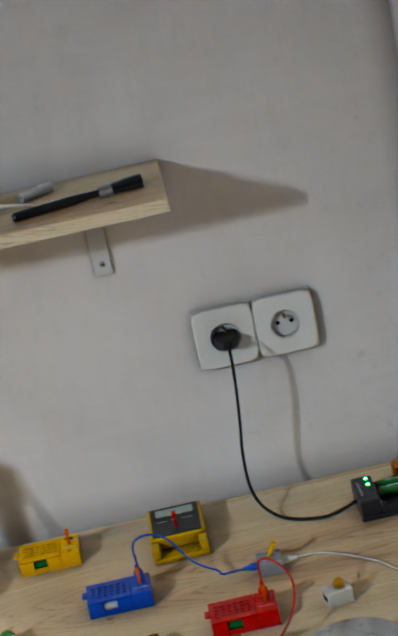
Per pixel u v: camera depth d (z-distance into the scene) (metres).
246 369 2.573
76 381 2.557
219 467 2.617
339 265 2.536
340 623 2.219
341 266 2.537
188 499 2.628
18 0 2.383
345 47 2.440
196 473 2.617
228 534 2.504
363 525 2.448
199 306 2.538
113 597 2.354
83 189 2.396
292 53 2.437
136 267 2.512
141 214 2.282
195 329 2.532
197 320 2.528
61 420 2.574
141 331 2.542
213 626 2.241
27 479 2.598
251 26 2.421
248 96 2.450
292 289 2.539
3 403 2.558
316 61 2.443
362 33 2.436
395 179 2.504
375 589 2.281
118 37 2.410
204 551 2.458
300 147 2.478
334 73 2.450
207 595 2.356
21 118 2.433
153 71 2.429
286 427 2.606
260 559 2.257
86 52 2.413
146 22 2.407
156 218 2.493
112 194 2.336
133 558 2.495
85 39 2.407
